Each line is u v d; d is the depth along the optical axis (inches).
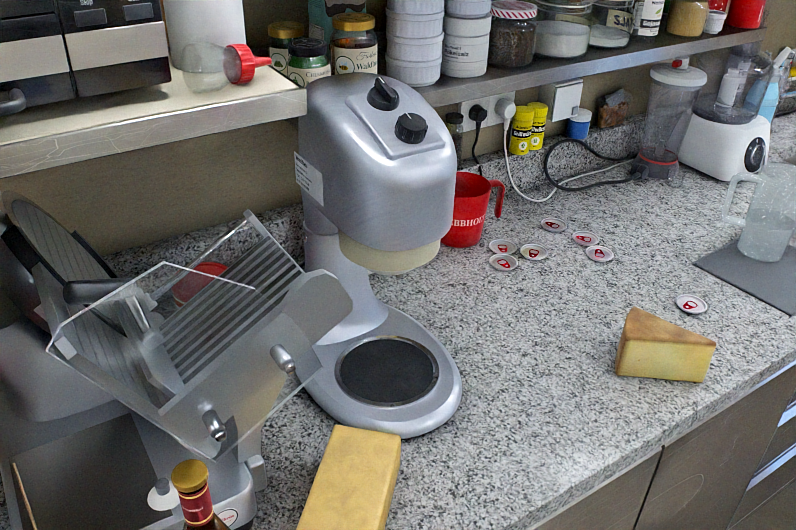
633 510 48.93
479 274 53.63
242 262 34.53
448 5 43.17
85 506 30.87
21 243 28.86
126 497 31.37
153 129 25.08
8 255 30.44
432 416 39.12
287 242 53.48
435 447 38.78
